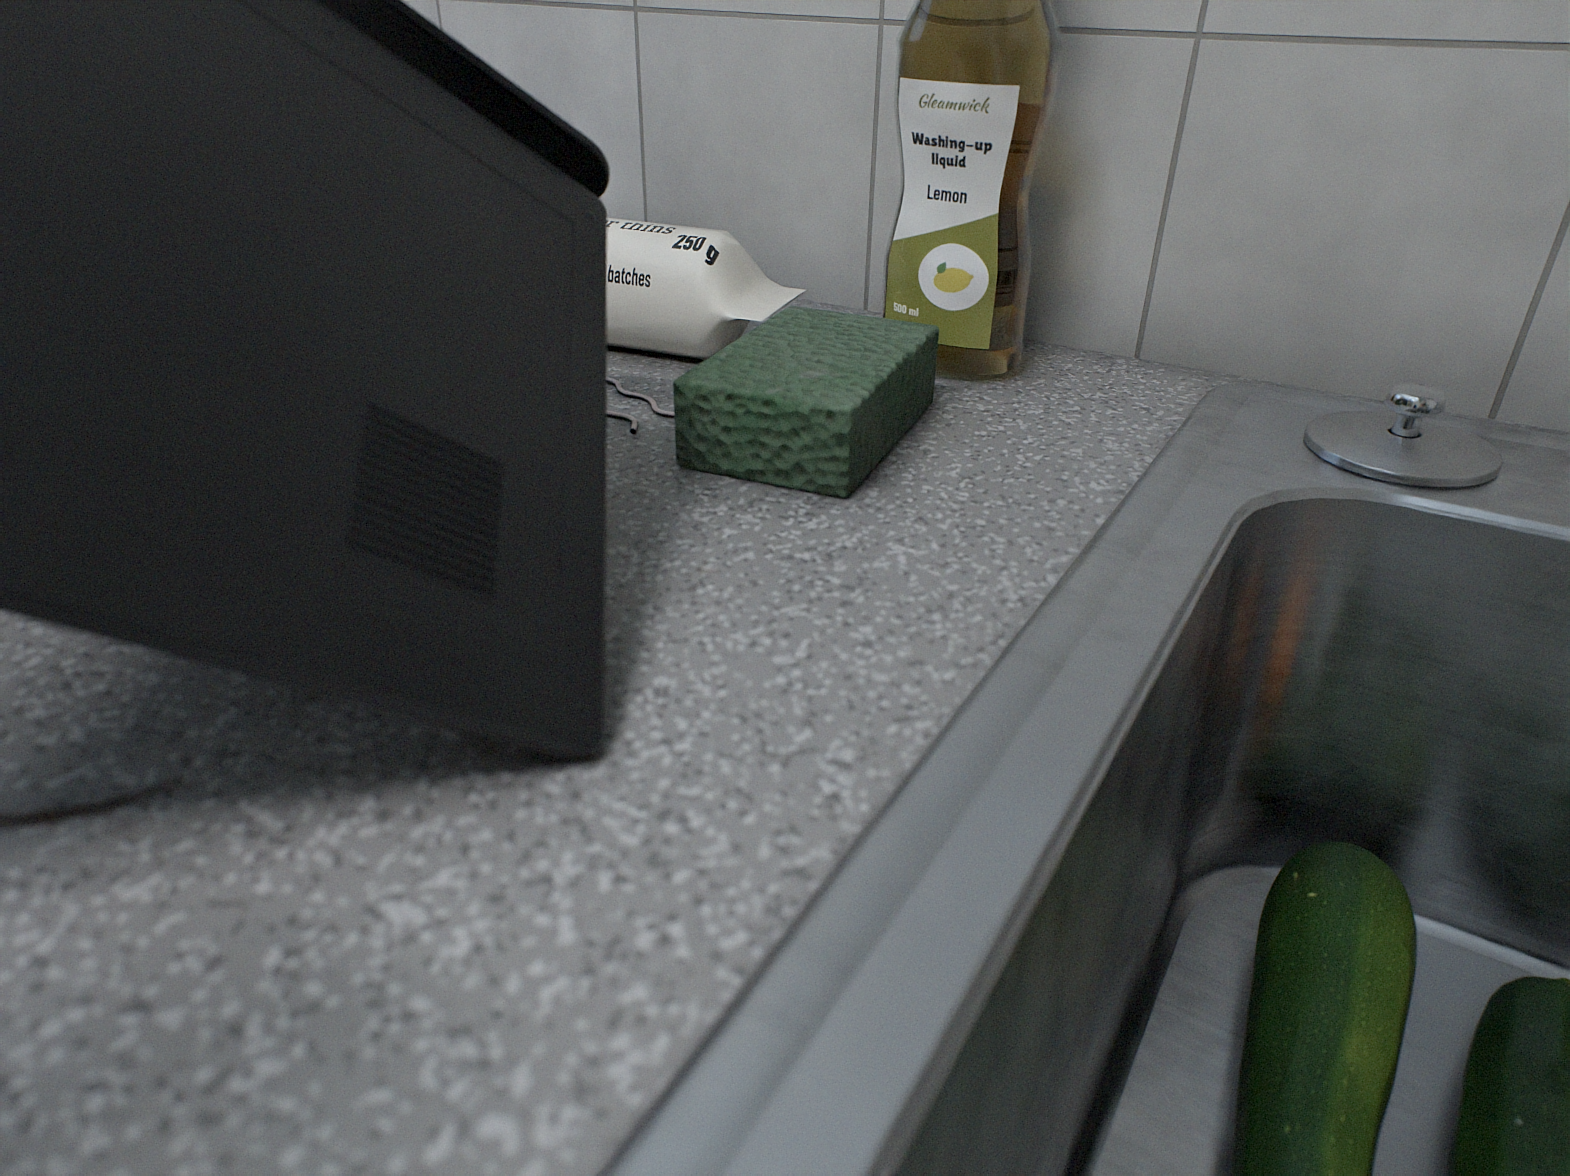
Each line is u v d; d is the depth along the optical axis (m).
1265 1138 0.328
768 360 0.414
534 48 0.641
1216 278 0.501
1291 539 0.406
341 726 0.271
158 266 0.227
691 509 0.381
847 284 0.599
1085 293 0.534
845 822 0.244
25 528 0.186
